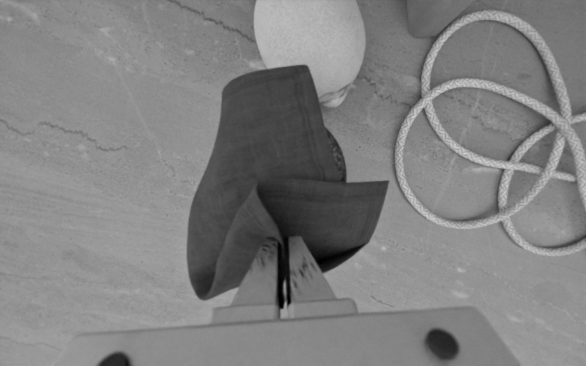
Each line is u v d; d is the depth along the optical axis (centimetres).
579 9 23.9
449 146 23.9
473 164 24.6
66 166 23.0
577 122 24.7
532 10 23.7
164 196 23.6
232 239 12.5
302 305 8.4
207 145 23.4
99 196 23.3
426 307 25.5
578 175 23.9
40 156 22.9
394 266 25.0
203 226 14.5
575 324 26.3
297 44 16.7
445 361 5.3
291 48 16.9
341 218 13.9
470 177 24.7
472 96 24.1
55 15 22.1
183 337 5.9
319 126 13.2
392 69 23.6
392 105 23.8
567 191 25.2
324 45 16.6
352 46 17.3
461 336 5.7
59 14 22.1
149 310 24.3
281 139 13.1
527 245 24.7
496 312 25.8
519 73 24.1
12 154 22.8
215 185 13.4
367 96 23.7
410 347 5.6
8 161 22.8
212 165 13.7
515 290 25.7
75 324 24.1
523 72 24.1
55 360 24.3
